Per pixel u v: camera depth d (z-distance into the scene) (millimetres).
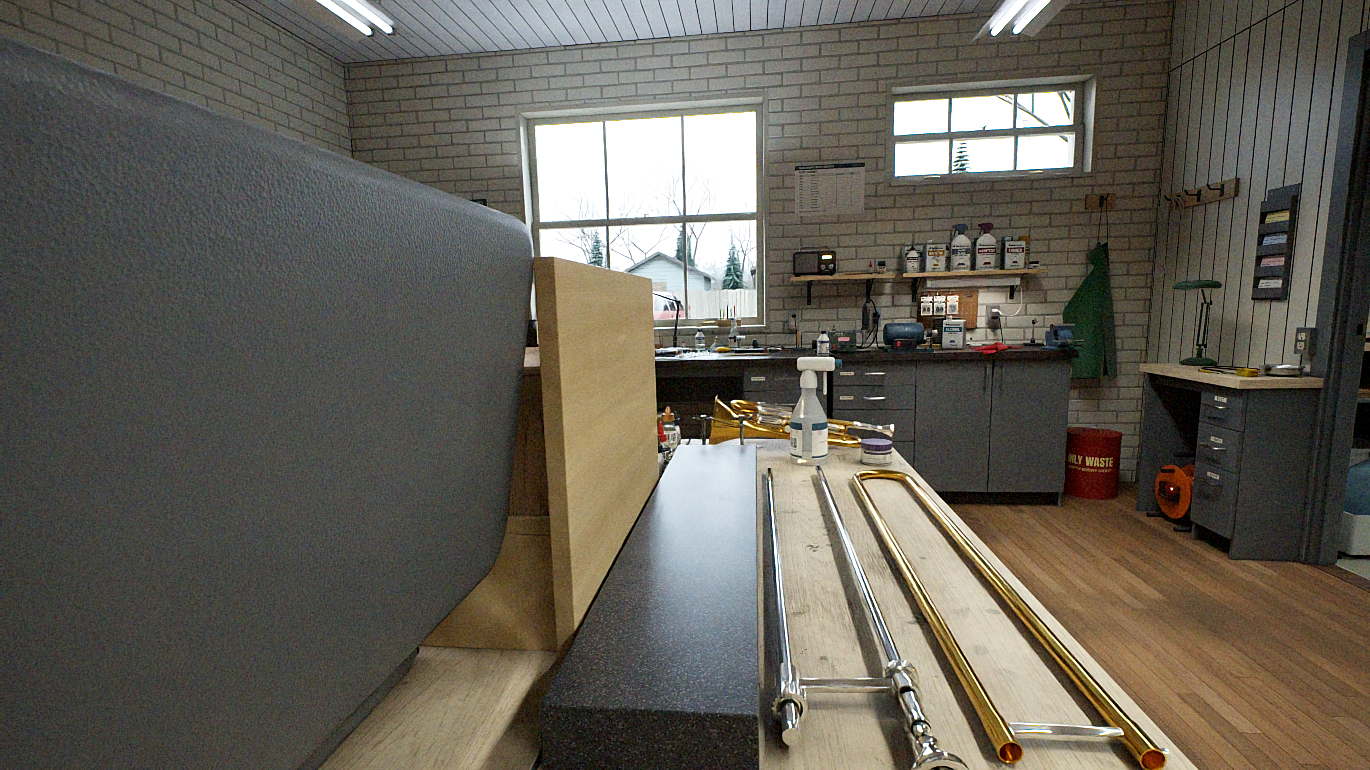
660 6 3466
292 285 250
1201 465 2914
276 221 237
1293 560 2733
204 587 231
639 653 491
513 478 575
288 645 284
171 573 216
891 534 817
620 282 752
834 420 1350
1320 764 1568
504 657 583
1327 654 2034
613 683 453
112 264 180
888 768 431
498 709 507
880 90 3769
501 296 458
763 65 3827
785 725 449
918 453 3532
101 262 176
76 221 168
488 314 440
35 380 165
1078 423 3915
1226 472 2760
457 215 374
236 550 244
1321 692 1846
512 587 586
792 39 3785
